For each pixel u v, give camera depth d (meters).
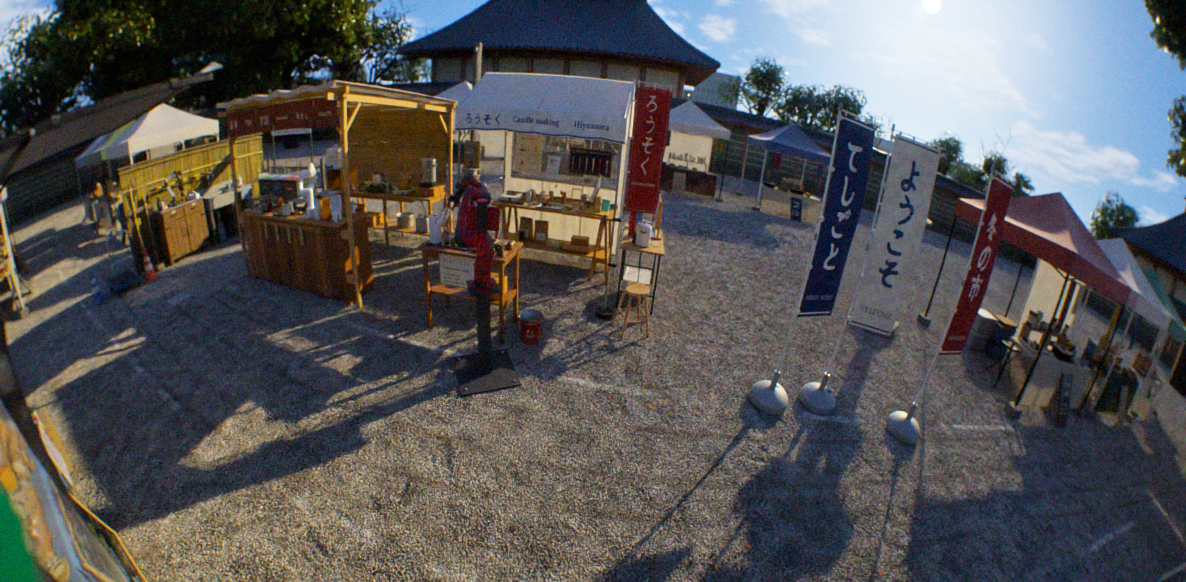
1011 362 4.074
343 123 3.089
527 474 2.325
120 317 2.561
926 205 2.307
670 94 3.402
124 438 1.449
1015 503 1.825
